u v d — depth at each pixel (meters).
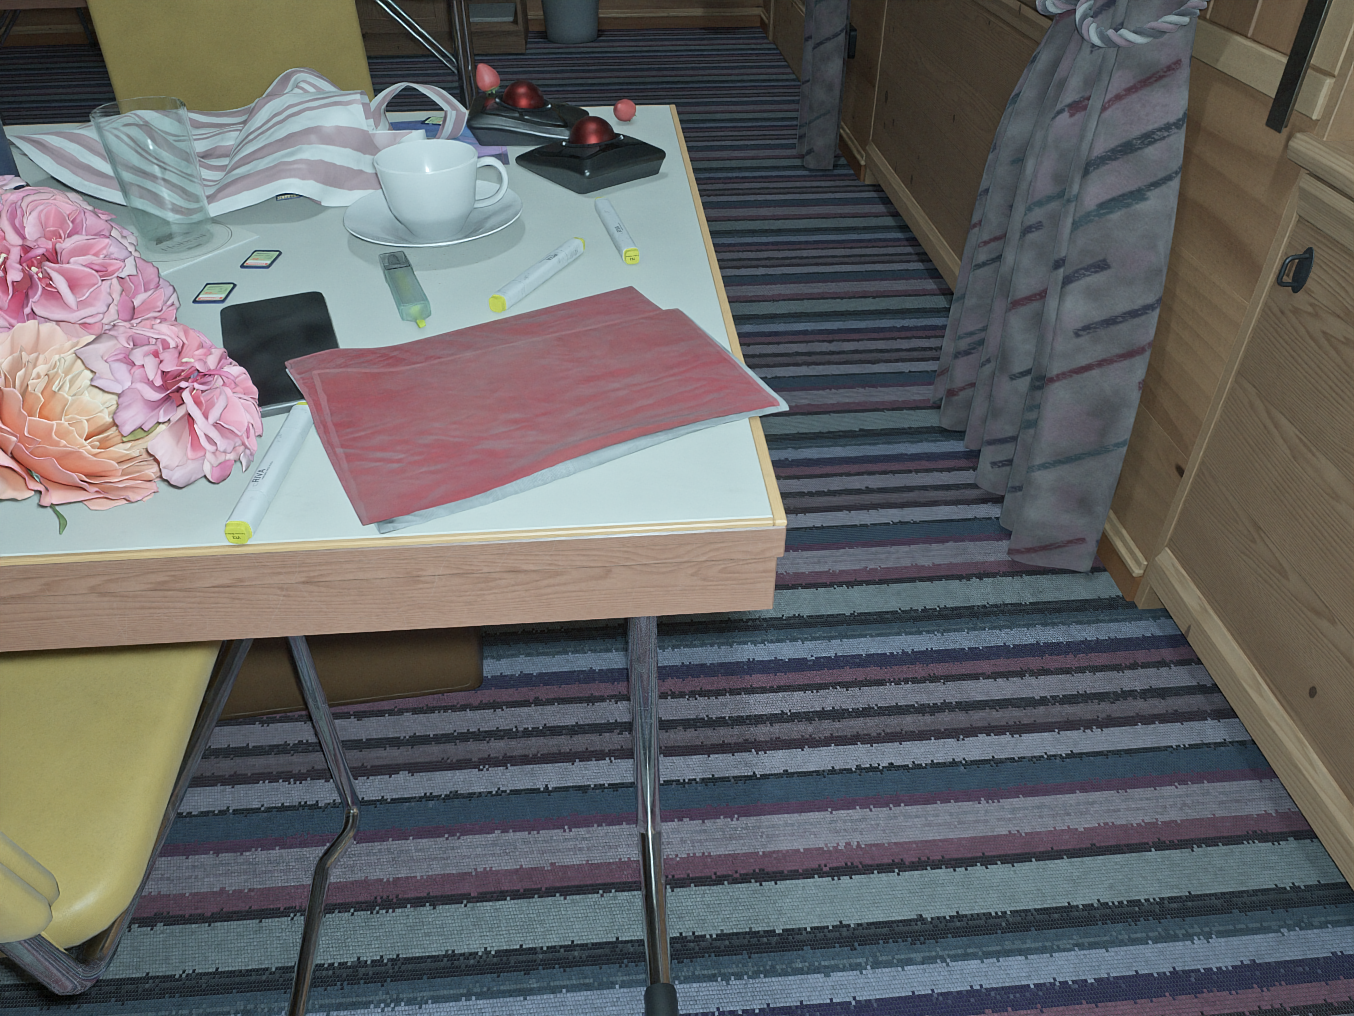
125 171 0.854
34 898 0.546
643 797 1.132
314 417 0.579
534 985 1.064
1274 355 1.182
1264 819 1.225
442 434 0.574
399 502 0.523
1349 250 1.051
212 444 0.505
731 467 0.556
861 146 2.991
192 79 1.642
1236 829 1.214
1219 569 1.314
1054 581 1.574
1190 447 1.365
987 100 2.012
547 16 4.299
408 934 1.110
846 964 1.082
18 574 0.499
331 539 0.507
